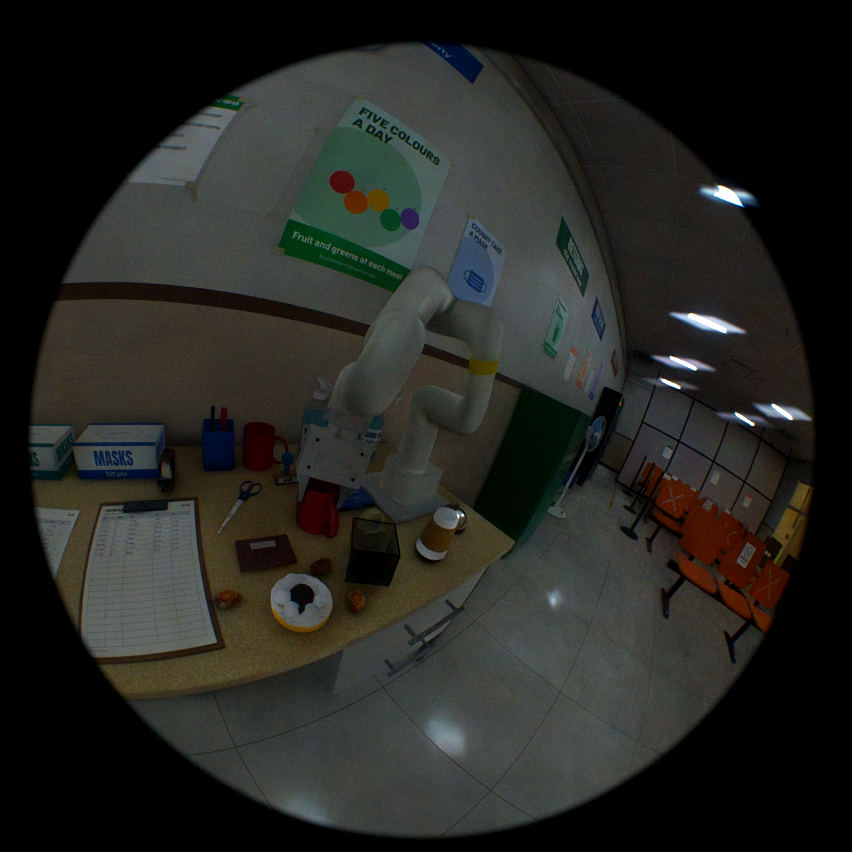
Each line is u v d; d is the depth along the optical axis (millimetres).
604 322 2429
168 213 229
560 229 1132
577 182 990
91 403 264
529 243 1020
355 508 552
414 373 942
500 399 1439
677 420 4144
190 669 134
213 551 302
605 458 6689
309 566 367
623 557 2019
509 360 1332
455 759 432
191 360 441
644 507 2491
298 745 365
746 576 829
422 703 649
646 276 1878
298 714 474
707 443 3556
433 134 474
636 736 374
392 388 346
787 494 1737
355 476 412
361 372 324
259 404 616
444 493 758
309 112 260
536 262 1122
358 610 309
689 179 447
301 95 207
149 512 278
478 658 895
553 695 707
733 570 965
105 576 137
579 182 986
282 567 342
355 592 334
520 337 1312
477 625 1082
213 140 179
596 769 288
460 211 713
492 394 1359
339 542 444
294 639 242
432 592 400
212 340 460
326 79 194
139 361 341
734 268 754
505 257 959
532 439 1526
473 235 799
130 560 188
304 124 281
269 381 610
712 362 2394
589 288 1753
